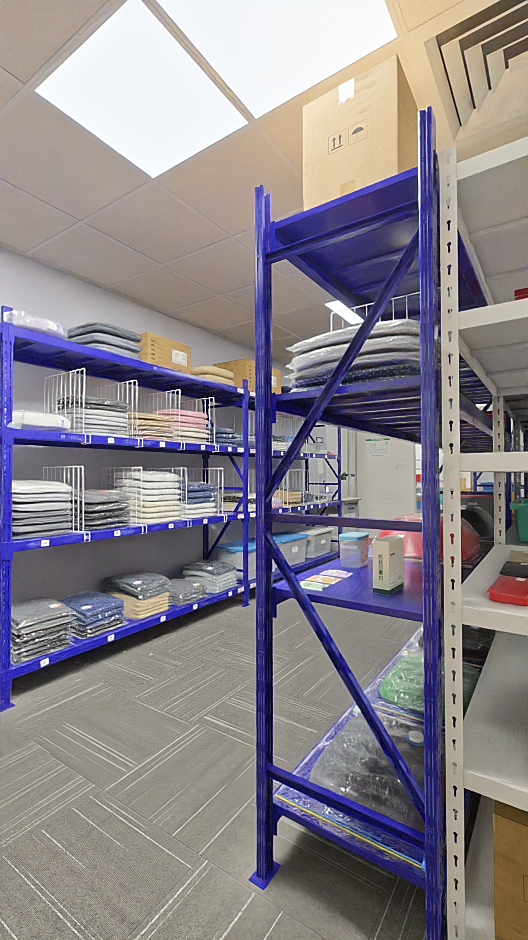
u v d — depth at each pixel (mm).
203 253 2743
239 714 2057
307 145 1294
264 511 1233
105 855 1297
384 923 1098
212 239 2579
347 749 1433
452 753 957
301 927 1089
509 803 896
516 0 1324
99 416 2619
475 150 1877
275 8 1298
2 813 1459
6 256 2673
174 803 1501
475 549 1826
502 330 1065
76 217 2356
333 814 1218
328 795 1121
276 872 1239
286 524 5406
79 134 1782
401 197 1166
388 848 1101
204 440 3455
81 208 2277
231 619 3406
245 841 1345
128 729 1938
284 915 1119
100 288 3225
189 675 2458
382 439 7117
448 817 960
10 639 2133
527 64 1475
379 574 1201
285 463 1228
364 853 1102
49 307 2897
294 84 1551
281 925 1094
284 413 1321
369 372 1183
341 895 1171
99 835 1369
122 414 2770
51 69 1490
